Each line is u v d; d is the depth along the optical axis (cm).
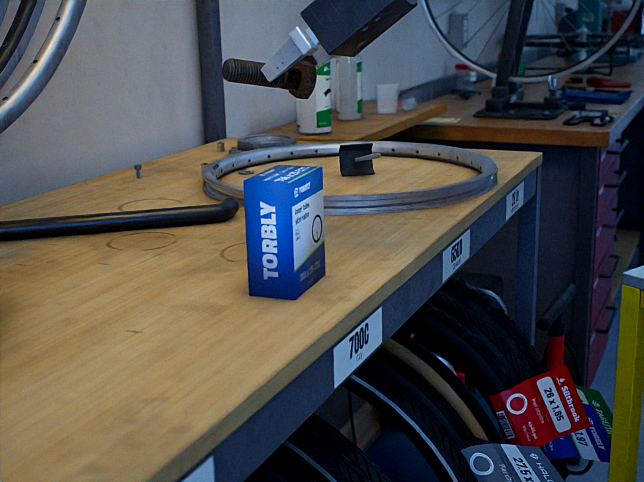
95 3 137.5
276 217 77.1
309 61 94.0
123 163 147.5
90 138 139.4
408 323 142.8
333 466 93.2
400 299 88.0
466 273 222.6
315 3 85.6
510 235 237.6
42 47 93.2
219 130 167.4
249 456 61.8
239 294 80.5
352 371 78.0
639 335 115.6
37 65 91.8
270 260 78.4
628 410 118.3
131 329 72.7
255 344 68.8
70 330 72.9
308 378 69.6
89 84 138.0
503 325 146.3
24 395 61.0
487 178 120.7
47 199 121.4
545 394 136.4
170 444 53.8
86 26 136.1
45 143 130.3
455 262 104.7
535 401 137.1
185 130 163.3
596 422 137.6
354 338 77.6
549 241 233.6
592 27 406.5
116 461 52.0
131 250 95.5
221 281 84.3
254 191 77.2
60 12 95.0
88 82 137.7
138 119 150.2
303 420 69.5
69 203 118.6
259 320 73.9
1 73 94.6
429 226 101.7
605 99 264.1
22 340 71.0
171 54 157.1
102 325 73.8
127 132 147.7
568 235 231.0
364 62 237.7
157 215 103.7
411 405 115.6
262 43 186.5
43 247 97.7
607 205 246.3
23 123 125.9
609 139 215.0
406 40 265.7
